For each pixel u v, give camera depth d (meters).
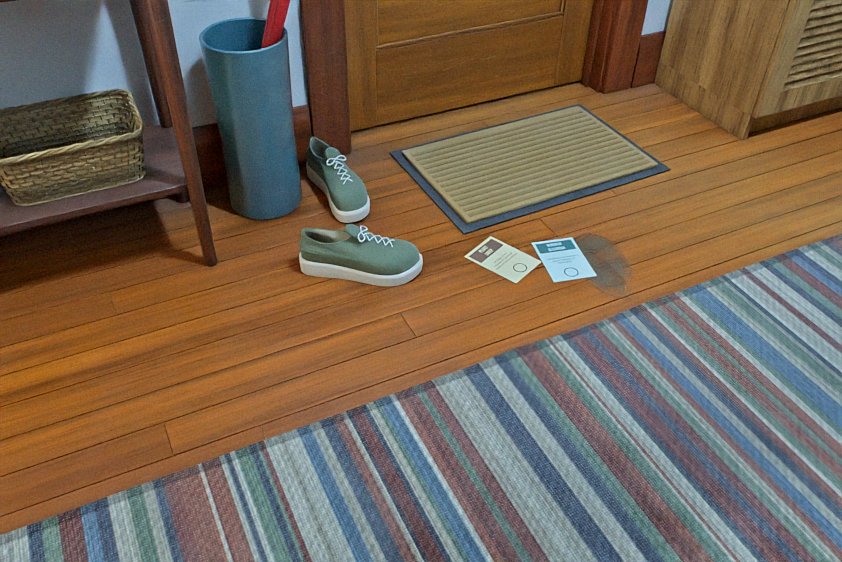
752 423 1.424
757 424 1.423
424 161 2.076
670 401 1.462
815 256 1.811
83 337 1.569
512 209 1.923
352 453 1.356
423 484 1.310
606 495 1.300
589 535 1.242
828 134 2.265
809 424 1.426
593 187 2.017
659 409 1.446
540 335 1.598
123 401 1.445
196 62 1.797
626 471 1.338
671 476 1.332
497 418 1.422
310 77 1.931
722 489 1.314
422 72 2.194
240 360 1.528
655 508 1.282
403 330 1.602
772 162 2.139
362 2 1.982
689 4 2.265
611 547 1.226
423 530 1.243
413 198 1.972
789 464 1.356
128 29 1.684
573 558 1.211
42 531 1.229
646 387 1.488
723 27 2.173
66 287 1.685
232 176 1.828
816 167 2.123
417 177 2.038
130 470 1.326
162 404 1.438
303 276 1.728
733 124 2.239
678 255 1.812
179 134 1.518
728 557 1.217
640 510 1.279
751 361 1.546
